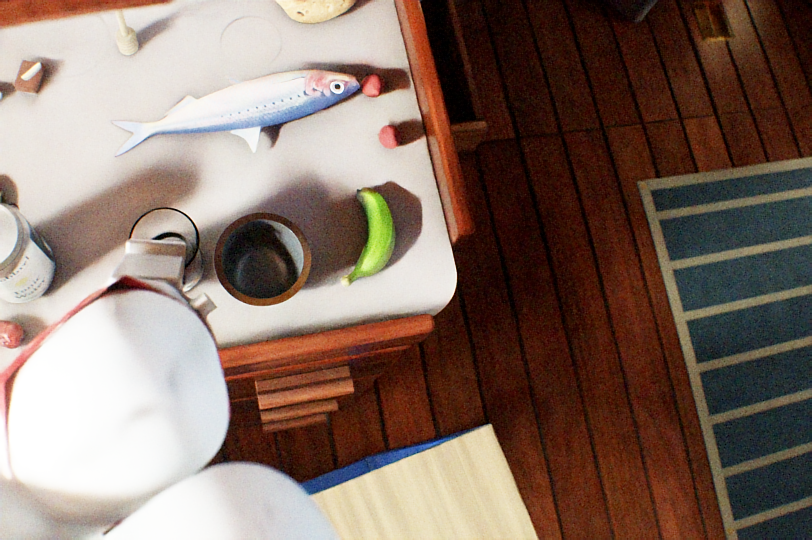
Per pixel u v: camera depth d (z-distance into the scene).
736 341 1.826
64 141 0.778
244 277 0.767
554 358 1.756
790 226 1.928
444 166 0.792
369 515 0.713
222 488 0.255
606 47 1.984
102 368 0.280
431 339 1.729
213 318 0.755
